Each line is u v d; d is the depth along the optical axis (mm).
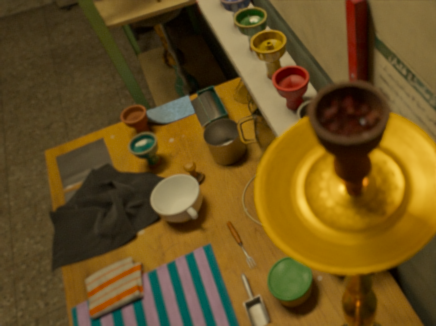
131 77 1478
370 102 416
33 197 2195
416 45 592
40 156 2362
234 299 1069
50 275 1933
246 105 1490
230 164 1324
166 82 2578
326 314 1043
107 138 1404
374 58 721
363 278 653
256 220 1207
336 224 449
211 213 1223
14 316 1822
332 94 413
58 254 1151
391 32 640
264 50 1009
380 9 641
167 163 1337
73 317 1043
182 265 1122
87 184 1277
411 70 627
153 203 1156
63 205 1232
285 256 1138
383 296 1068
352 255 421
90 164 1338
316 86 1099
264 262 1129
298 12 990
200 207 1236
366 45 723
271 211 448
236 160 1325
